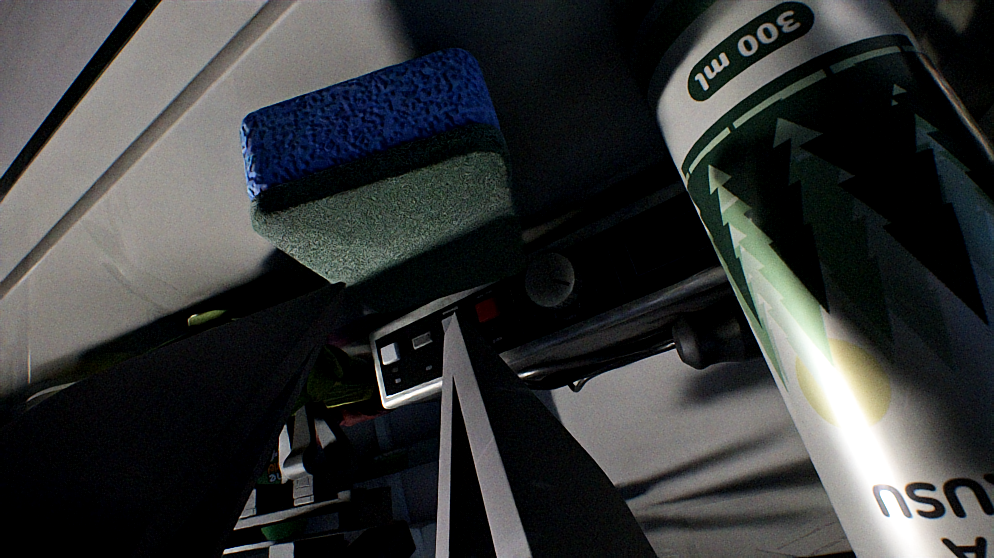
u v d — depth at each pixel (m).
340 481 0.337
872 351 0.086
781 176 0.097
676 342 0.258
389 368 0.290
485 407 0.085
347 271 0.146
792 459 0.387
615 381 0.469
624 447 0.456
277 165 0.110
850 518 0.096
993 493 0.074
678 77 0.116
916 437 0.081
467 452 0.101
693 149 0.116
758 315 0.109
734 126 0.105
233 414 0.063
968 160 0.085
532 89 0.156
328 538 0.340
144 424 0.056
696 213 0.209
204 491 0.060
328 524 0.638
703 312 0.250
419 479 0.572
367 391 0.444
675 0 0.115
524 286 0.249
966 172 0.084
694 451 0.425
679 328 0.250
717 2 0.107
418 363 0.279
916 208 0.084
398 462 0.564
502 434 0.079
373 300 0.175
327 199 0.107
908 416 0.082
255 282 0.229
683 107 0.117
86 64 0.113
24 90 0.137
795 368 0.100
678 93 0.117
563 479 0.073
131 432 0.054
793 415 0.108
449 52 0.114
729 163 0.107
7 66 0.151
